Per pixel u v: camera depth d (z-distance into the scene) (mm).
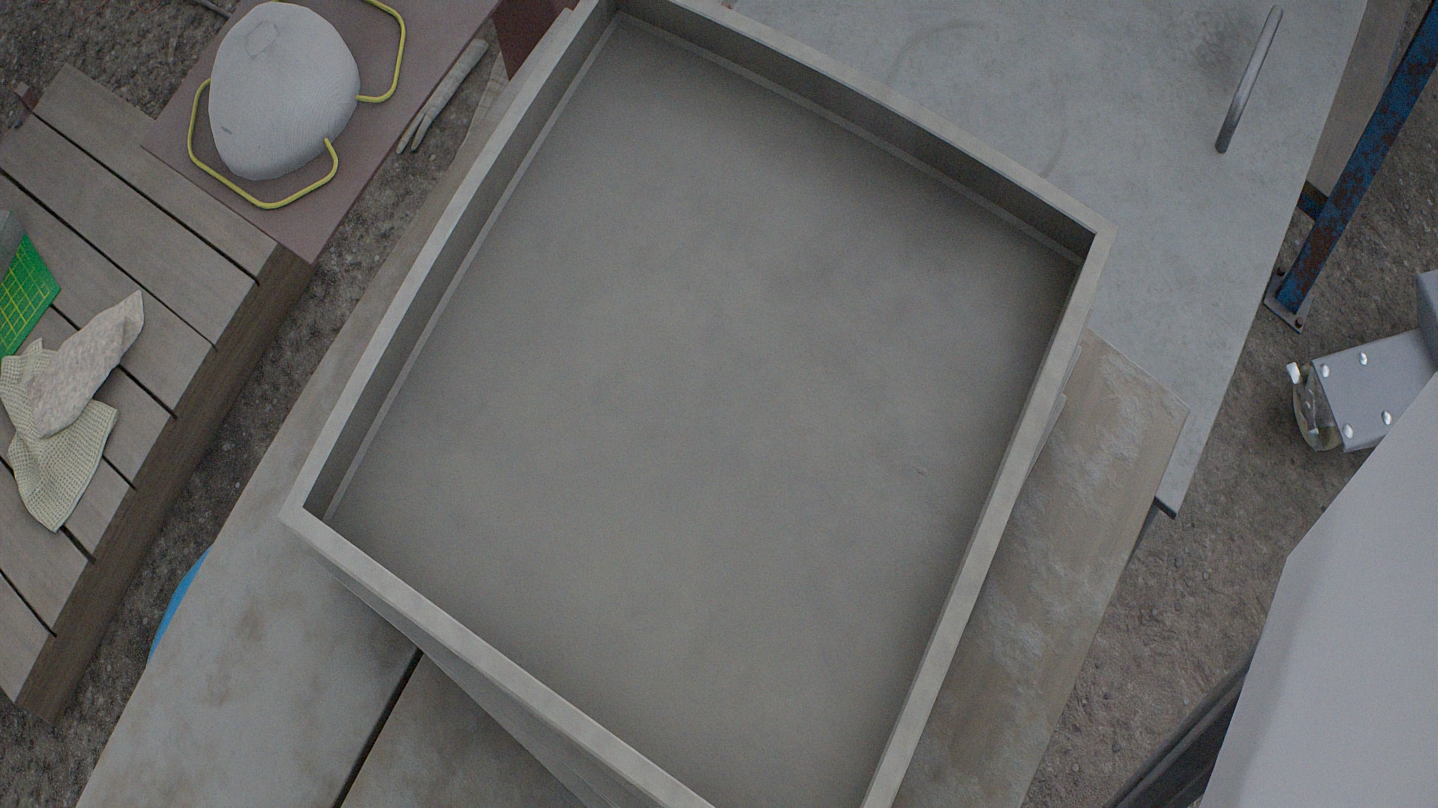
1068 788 1514
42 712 1571
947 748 578
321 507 515
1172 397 610
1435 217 1668
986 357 519
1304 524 1569
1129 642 1548
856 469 511
